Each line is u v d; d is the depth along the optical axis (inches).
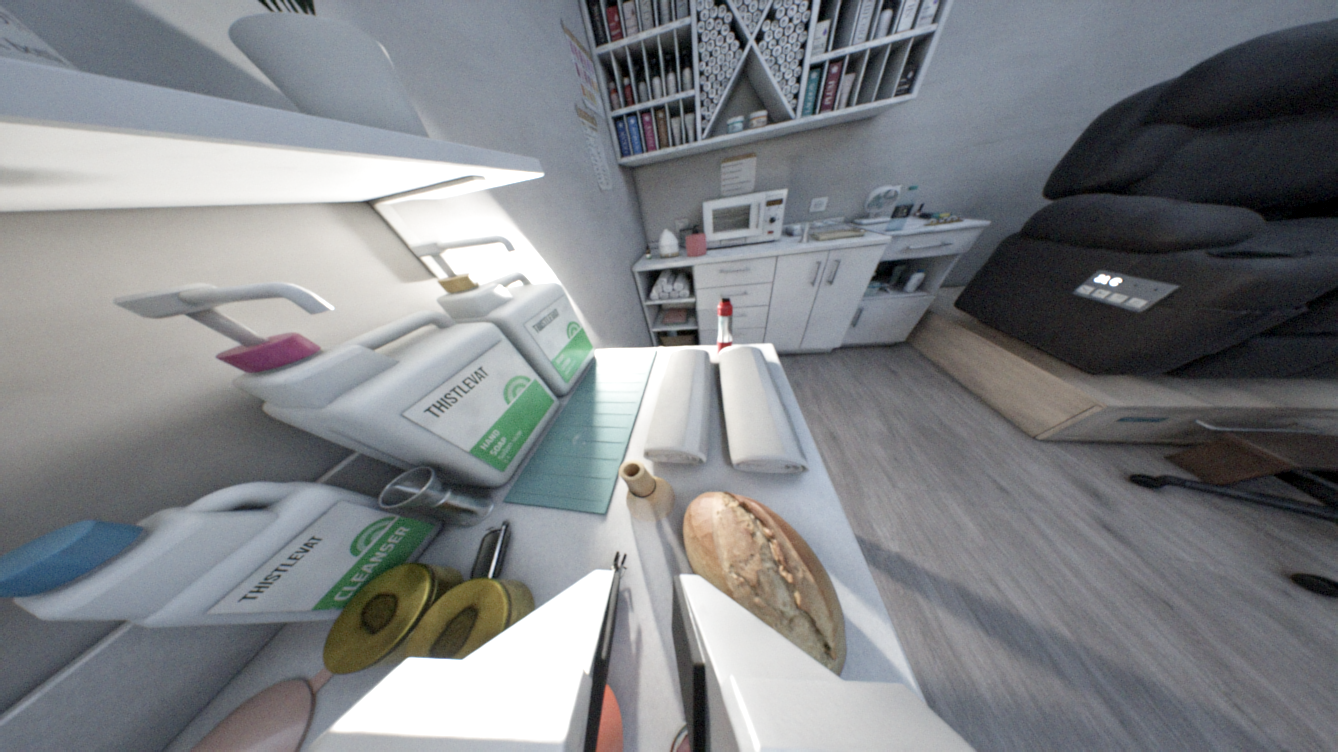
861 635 7.47
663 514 11.16
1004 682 23.38
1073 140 46.65
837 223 55.16
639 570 9.59
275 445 10.01
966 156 50.08
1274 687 21.31
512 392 13.77
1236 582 26.21
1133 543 29.71
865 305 58.30
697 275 55.33
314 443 10.98
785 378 17.48
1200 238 26.38
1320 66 25.06
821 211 60.20
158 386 7.94
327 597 8.31
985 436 43.13
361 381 8.87
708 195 60.92
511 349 13.93
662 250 57.41
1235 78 27.03
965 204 55.59
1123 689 22.23
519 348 15.48
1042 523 32.45
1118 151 33.11
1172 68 39.77
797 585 6.64
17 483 6.30
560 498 12.38
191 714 8.01
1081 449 39.15
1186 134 30.26
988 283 45.12
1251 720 20.32
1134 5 36.43
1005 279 42.45
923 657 25.20
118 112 3.99
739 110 49.43
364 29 13.13
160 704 7.58
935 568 30.44
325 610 8.36
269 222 10.06
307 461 10.77
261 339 7.58
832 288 53.34
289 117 5.64
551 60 29.37
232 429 9.13
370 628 7.96
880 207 55.67
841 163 53.37
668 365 18.94
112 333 7.36
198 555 6.44
